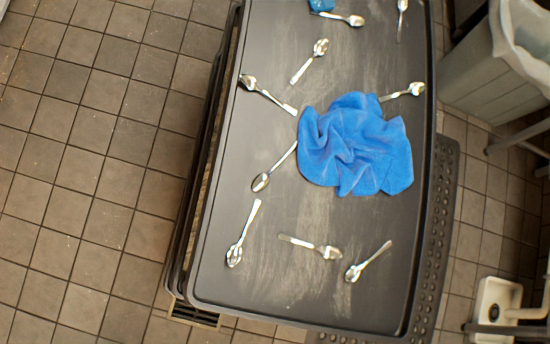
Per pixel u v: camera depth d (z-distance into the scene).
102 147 1.784
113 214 1.727
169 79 1.849
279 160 0.917
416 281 0.836
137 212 1.728
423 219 0.873
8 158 1.773
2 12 1.657
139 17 1.913
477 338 1.579
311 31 0.990
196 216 1.221
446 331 1.604
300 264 0.873
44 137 1.794
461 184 1.752
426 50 0.985
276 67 0.967
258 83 0.958
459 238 1.696
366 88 0.959
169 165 1.770
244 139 0.930
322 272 0.868
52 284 1.666
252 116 0.941
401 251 0.876
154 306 1.650
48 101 1.826
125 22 1.907
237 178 0.912
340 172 0.888
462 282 1.650
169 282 1.500
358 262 0.872
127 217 1.724
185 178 1.760
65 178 1.757
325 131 0.888
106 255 1.692
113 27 1.902
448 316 1.618
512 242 1.685
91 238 1.706
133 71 1.856
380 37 0.991
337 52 0.979
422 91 0.961
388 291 0.857
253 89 0.948
